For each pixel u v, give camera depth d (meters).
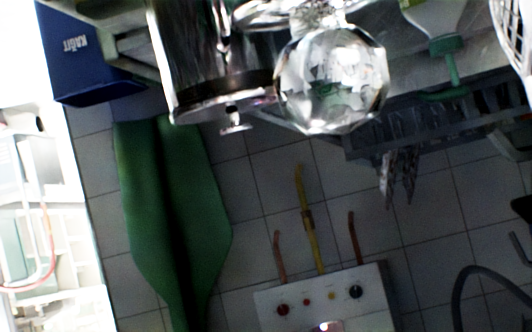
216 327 4.174
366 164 3.284
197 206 4.115
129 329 4.228
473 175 4.036
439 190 4.054
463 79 2.819
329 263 4.112
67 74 3.941
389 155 3.192
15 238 11.265
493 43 2.764
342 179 4.112
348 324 3.823
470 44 2.773
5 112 6.901
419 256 4.060
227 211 4.178
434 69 2.786
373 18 2.169
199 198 4.117
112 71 3.916
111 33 1.581
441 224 4.050
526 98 3.480
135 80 4.045
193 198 4.113
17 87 6.433
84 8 1.265
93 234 4.251
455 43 1.383
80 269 13.028
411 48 2.163
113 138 4.126
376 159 3.425
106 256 4.250
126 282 4.235
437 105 2.964
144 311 4.221
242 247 4.166
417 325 4.055
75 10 1.398
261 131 4.165
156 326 4.212
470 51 2.773
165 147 4.119
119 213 4.246
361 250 4.094
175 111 1.090
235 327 4.163
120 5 1.285
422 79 2.791
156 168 4.094
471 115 2.894
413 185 3.367
